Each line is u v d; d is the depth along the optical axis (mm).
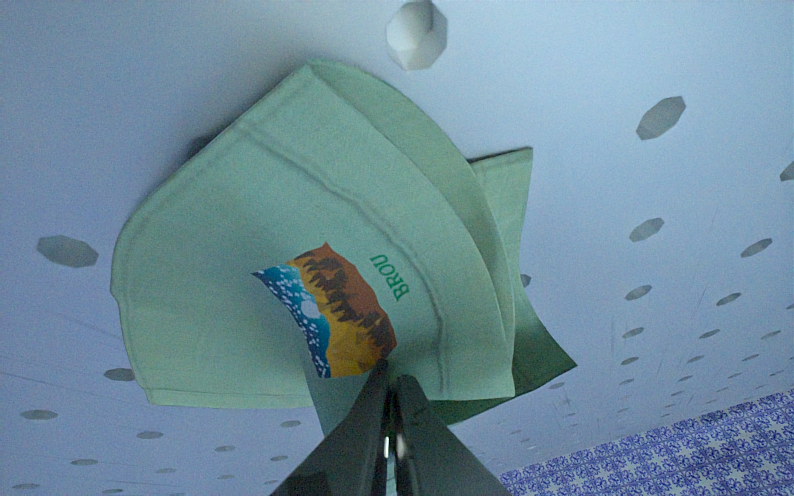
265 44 66
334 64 60
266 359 148
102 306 110
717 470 428
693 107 95
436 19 76
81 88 66
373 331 98
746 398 437
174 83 68
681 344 238
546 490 489
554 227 122
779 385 409
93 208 85
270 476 297
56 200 82
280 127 63
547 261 136
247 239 84
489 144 92
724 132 104
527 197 107
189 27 62
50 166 76
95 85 66
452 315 91
